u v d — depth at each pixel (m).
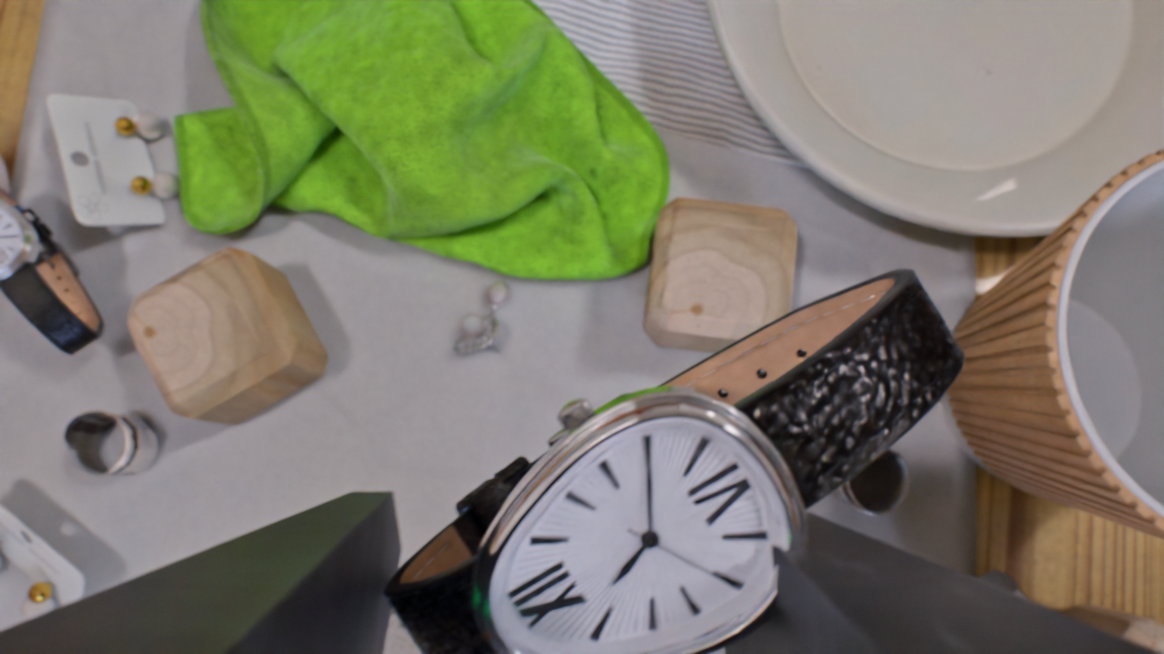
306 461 0.316
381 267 0.327
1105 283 0.301
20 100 0.340
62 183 0.334
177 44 0.343
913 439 0.315
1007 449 0.259
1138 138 0.304
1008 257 0.325
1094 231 0.262
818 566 0.075
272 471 0.316
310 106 0.313
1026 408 0.232
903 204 0.285
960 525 0.310
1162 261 0.277
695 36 0.339
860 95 0.328
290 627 0.068
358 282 0.327
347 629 0.086
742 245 0.281
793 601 0.075
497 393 0.319
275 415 0.319
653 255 0.295
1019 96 0.327
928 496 0.311
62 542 0.312
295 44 0.321
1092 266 0.293
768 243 0.281
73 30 0.345
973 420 0.278
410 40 0.296
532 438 0.316
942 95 0.328
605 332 0.322
